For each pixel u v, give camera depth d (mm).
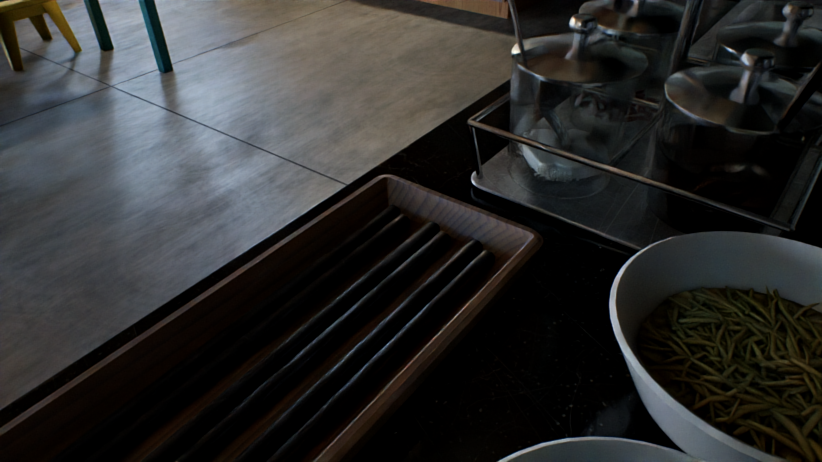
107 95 2681
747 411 196
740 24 356
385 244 310
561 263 310
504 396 245
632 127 416
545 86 486
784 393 201
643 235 321
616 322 206
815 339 221
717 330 231
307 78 2793
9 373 1428
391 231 311
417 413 239
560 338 269
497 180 364
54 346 1493
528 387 248
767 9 621
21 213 1958
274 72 2857
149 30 2763
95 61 3009
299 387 241
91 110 2562
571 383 249
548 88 483
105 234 1858
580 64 306
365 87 2699
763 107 269
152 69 2914
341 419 228
